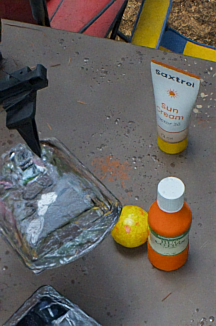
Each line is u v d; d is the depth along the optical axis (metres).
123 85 1.098
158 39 1.864
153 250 0.938
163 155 1.039
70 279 0.973
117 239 0.961
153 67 0.943
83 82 1.108
